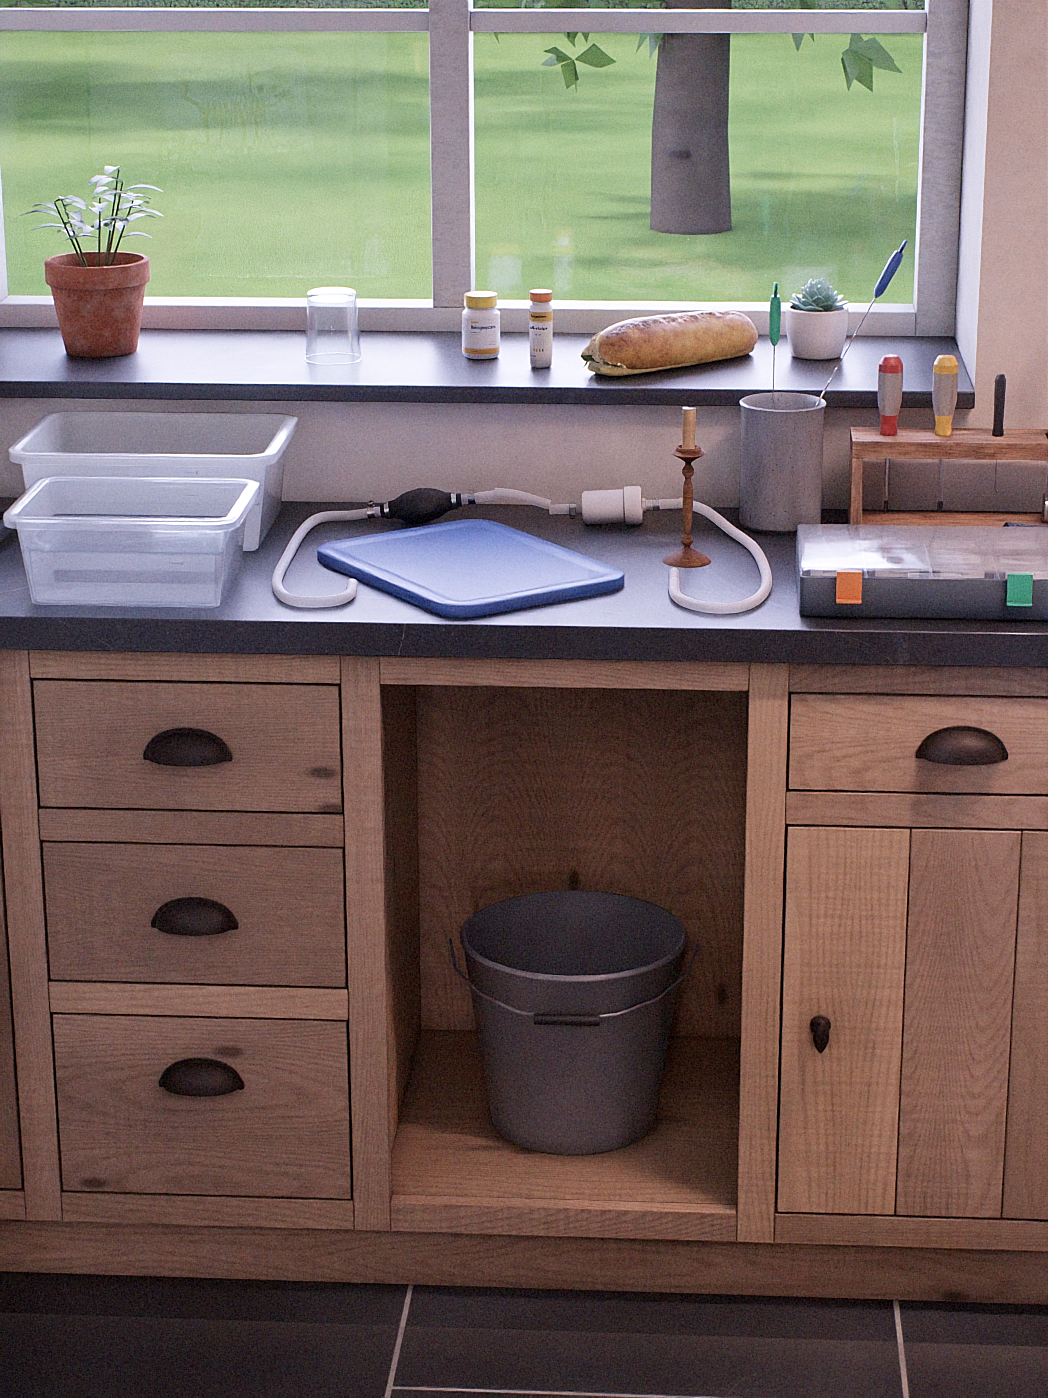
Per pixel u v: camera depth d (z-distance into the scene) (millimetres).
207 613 3277
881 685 3244
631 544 3559
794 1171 3440
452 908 3908
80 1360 3412
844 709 3256
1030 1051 3371
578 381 3704
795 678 3248
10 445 3777
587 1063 3545
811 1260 3531
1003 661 3205
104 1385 3360
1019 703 3240
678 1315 3507
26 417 3763
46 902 3398
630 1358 3413
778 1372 3382
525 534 3551
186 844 3368
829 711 3258
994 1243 3451
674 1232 3476
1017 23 3523
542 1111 3584
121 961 3414
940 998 3358
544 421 3718
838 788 3286
